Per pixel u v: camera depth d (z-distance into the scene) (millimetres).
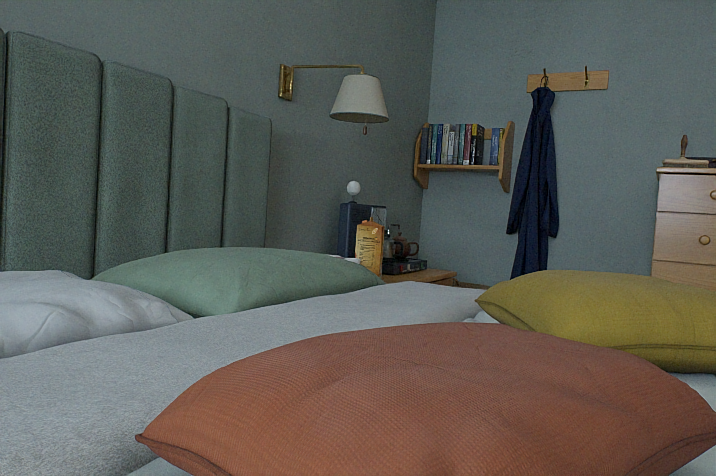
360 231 1909
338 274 1434
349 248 2318
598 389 422
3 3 1178
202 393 418
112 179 1362
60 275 1042
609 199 2798
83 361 636
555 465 327
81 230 1302
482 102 3106
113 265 1384
